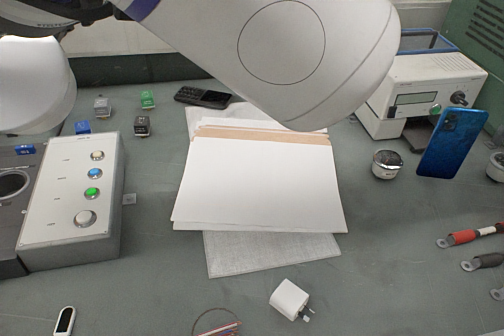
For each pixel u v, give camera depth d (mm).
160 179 689
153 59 906
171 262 561
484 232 624
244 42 172
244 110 871
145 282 534
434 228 642
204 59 188
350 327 503
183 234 600
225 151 750
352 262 580
